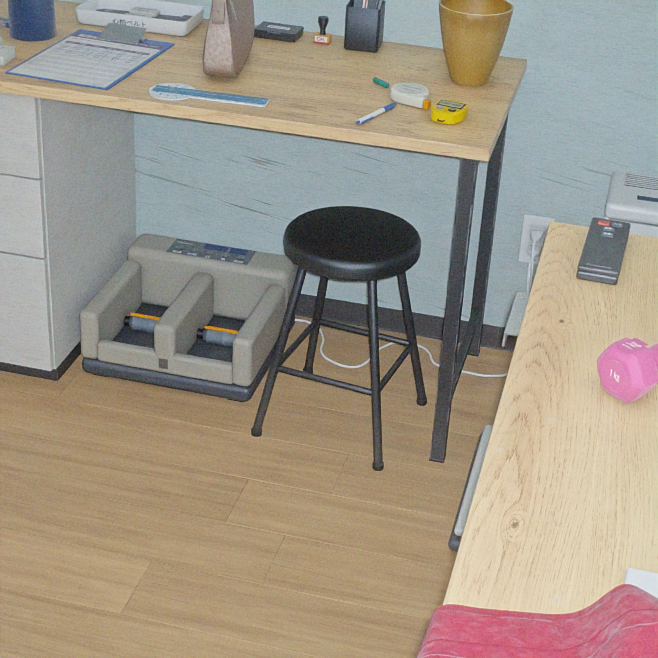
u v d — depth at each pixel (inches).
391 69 109.91
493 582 49.93
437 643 46.64
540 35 112.96
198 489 106.45
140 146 127.57
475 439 114.47
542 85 114.93
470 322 121.62
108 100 101.63
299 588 96.78
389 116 100.49
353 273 103.15
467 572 50.36
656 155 115.27
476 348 126.11
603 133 115.55
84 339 117.79
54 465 108.27
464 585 49.71
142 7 119.37
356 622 93.95
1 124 106.04
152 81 104.66
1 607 93.46
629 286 71.36
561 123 116.08
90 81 103.57
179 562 98.62
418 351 115.79
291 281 124.23
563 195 119.14
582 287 70.99
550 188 119.14
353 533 102.57
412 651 91.70
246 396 116.36
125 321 123.01
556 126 116.32
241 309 125.12
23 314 114.29
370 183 123.34
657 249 75.48
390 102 103.13
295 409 117.15
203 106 100.43
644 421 59.99
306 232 107.06
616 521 53.52
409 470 110.08
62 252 114.36
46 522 101.89
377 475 109.26
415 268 126.28
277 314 121.05
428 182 121.84
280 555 99.89
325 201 125.37
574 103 114.96
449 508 105.89
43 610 93.42
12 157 107.22
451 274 102.77
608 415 60.27
